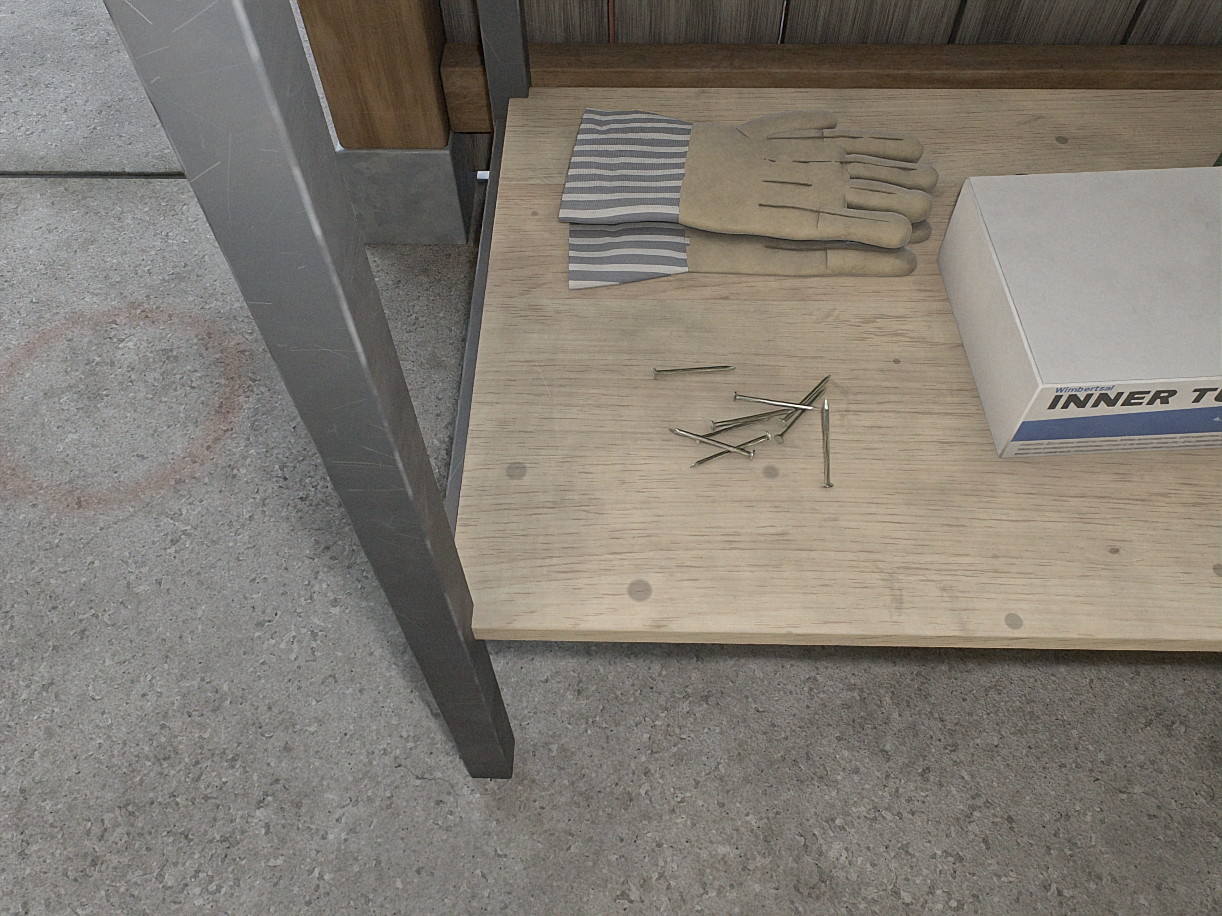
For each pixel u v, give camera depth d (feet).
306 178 0.829
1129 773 2.324
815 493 1.850
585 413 1.957
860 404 1.961
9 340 3.096
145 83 0.743
